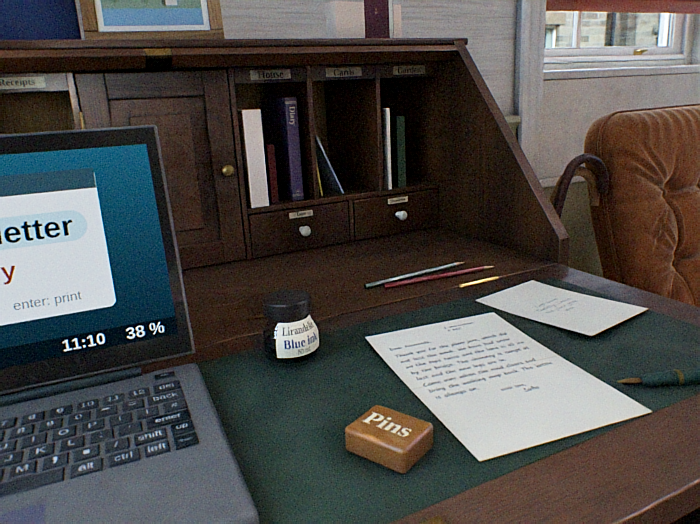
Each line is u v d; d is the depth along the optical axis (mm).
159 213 510
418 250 890
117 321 490
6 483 357
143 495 342
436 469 373
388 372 506
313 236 926
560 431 405
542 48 1347
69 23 818
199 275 821
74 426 417
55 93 894
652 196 1307
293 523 332
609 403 437
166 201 513
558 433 403
